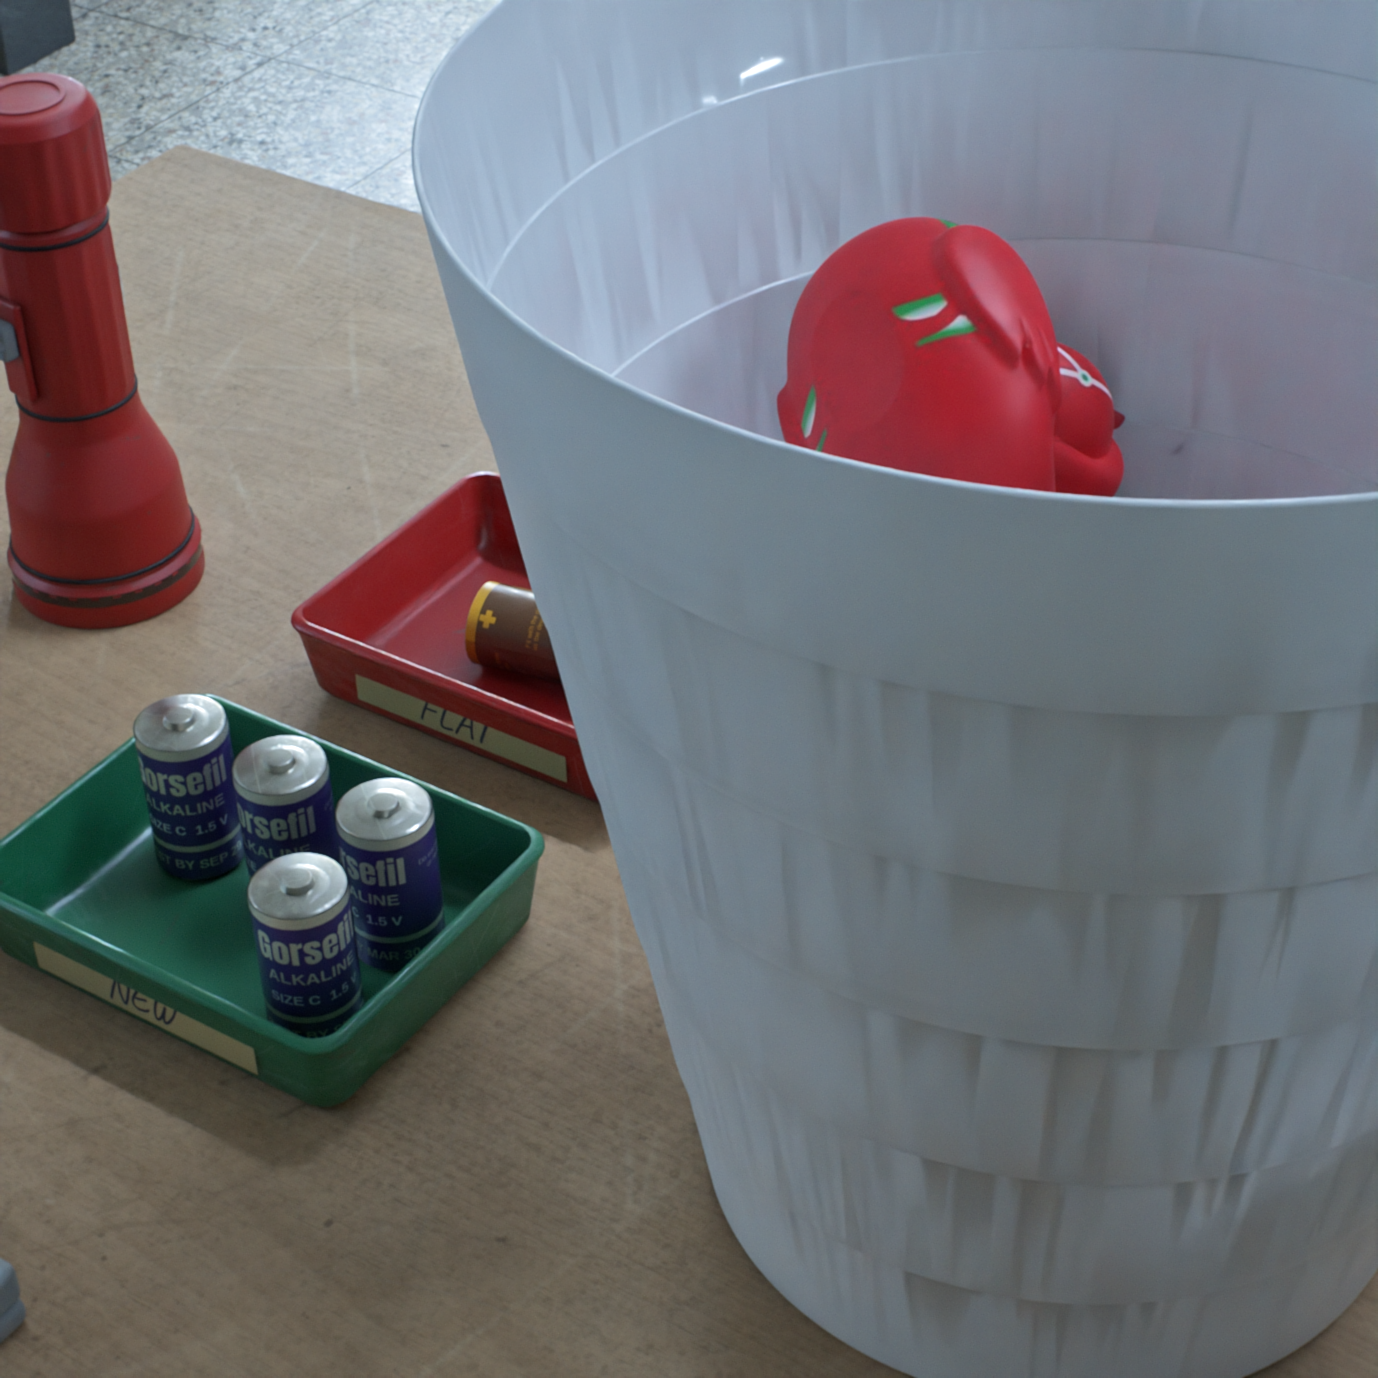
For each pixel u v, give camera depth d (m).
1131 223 0.678
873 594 0.449
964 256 0.617
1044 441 0.609
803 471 0.437
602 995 0.743
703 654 0.488
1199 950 0.501
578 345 0.621
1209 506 0.419
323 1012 0.715
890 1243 0.597
